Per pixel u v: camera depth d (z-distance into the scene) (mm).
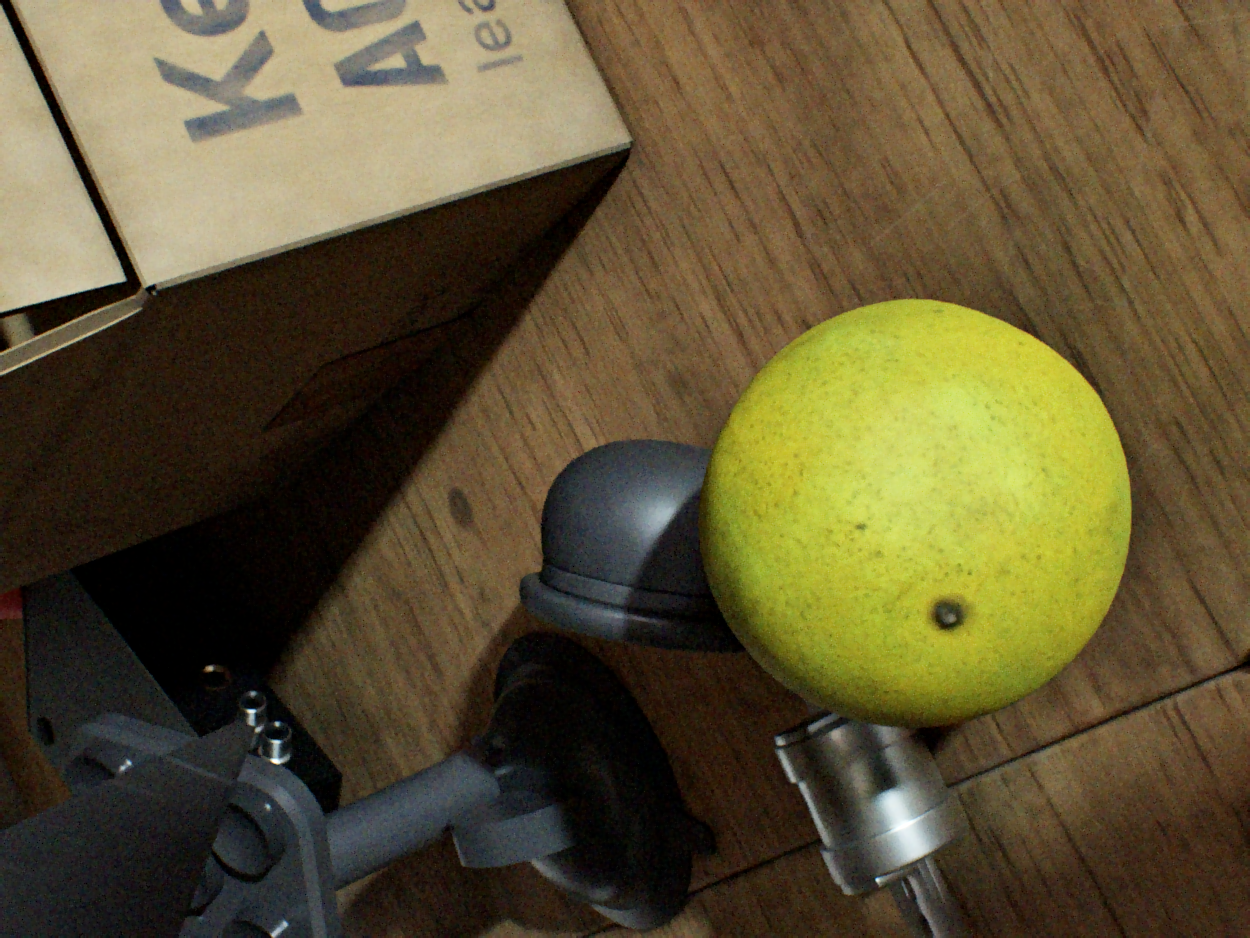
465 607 573
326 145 412
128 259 630
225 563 694
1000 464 328
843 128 395
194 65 405
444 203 421
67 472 484
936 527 326
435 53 430
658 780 518
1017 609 332
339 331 475
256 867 479
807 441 333
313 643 659
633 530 423
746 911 509
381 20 427
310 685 671
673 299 454
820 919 485
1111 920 406
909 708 345
